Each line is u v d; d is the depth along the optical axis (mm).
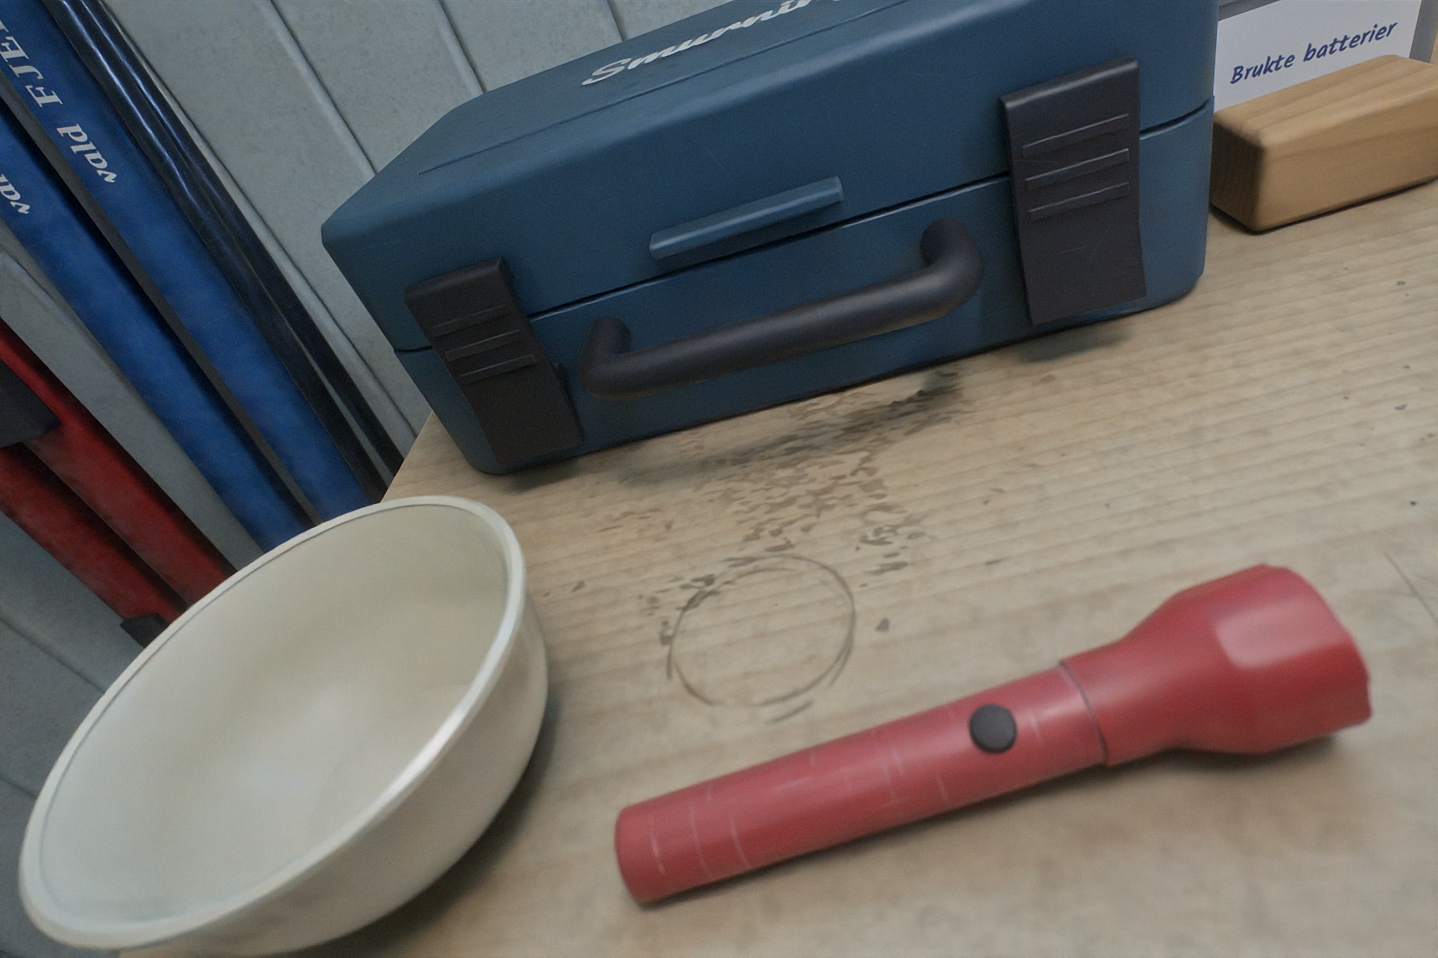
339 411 507
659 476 321
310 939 173
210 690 237
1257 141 296
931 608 227
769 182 271
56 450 553
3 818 629
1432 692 168
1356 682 149
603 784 217
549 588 288
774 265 289
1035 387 288
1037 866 166
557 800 217
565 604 279
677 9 456
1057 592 217
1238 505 220
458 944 194
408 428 656
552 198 276
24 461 576
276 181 524
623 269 292
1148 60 244
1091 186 256
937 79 249
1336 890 148
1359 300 268
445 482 372
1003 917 161
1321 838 155
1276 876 152
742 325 263
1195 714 157
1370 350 249
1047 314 279
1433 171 300
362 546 254
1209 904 152
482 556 239
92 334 544
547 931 190
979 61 246
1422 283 265
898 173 268
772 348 260
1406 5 339
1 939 612
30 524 595
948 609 225
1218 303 291
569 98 328
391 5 458
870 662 219
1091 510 236
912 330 305
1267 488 221
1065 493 244
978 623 218
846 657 223
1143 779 173
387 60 476
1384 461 216
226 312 529
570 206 278
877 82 250
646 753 220
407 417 644
